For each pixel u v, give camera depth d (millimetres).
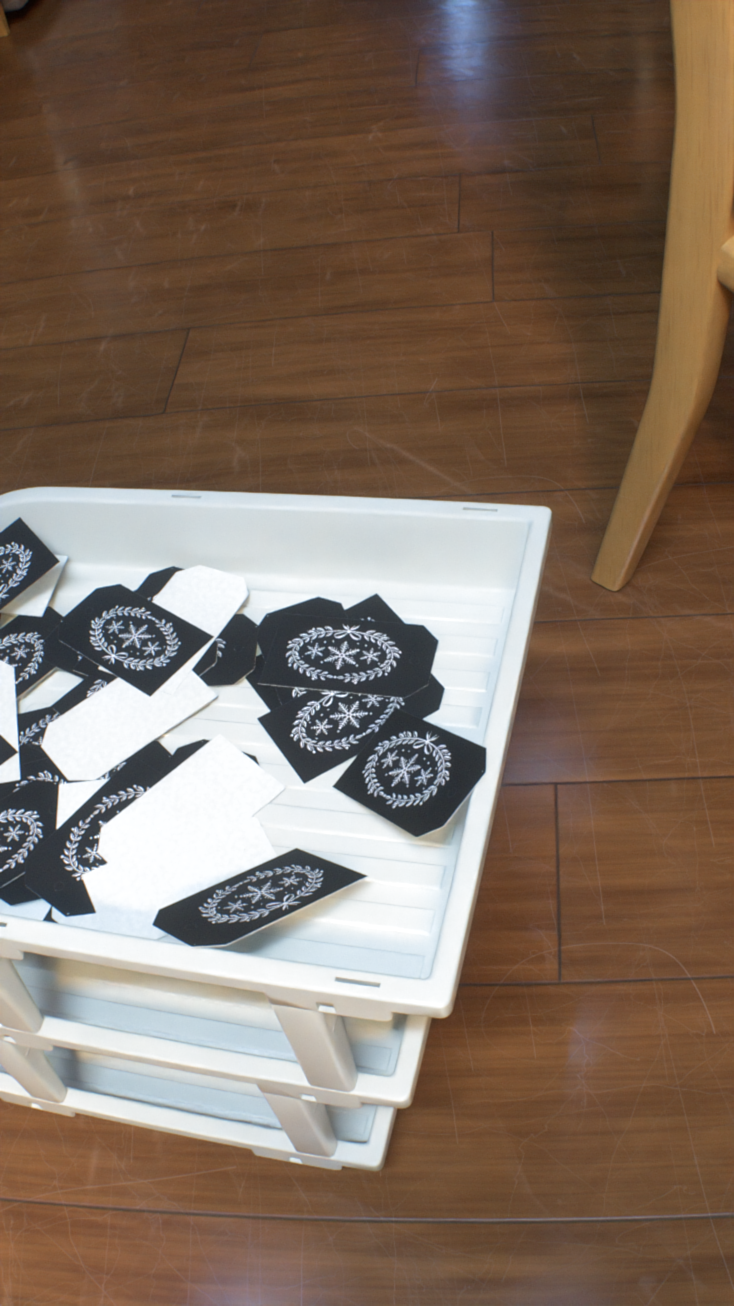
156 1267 687
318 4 2033
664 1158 693
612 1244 664
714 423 1119
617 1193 684
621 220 1382
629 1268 653
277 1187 713
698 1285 640
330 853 590
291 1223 697
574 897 819
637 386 1169
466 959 800
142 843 604
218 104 1769
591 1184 690
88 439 1230
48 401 1288
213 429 1210
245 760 632
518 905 821
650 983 770
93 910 582
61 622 710
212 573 719
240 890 556
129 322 1370
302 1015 516
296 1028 529
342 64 1813
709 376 795
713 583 988
